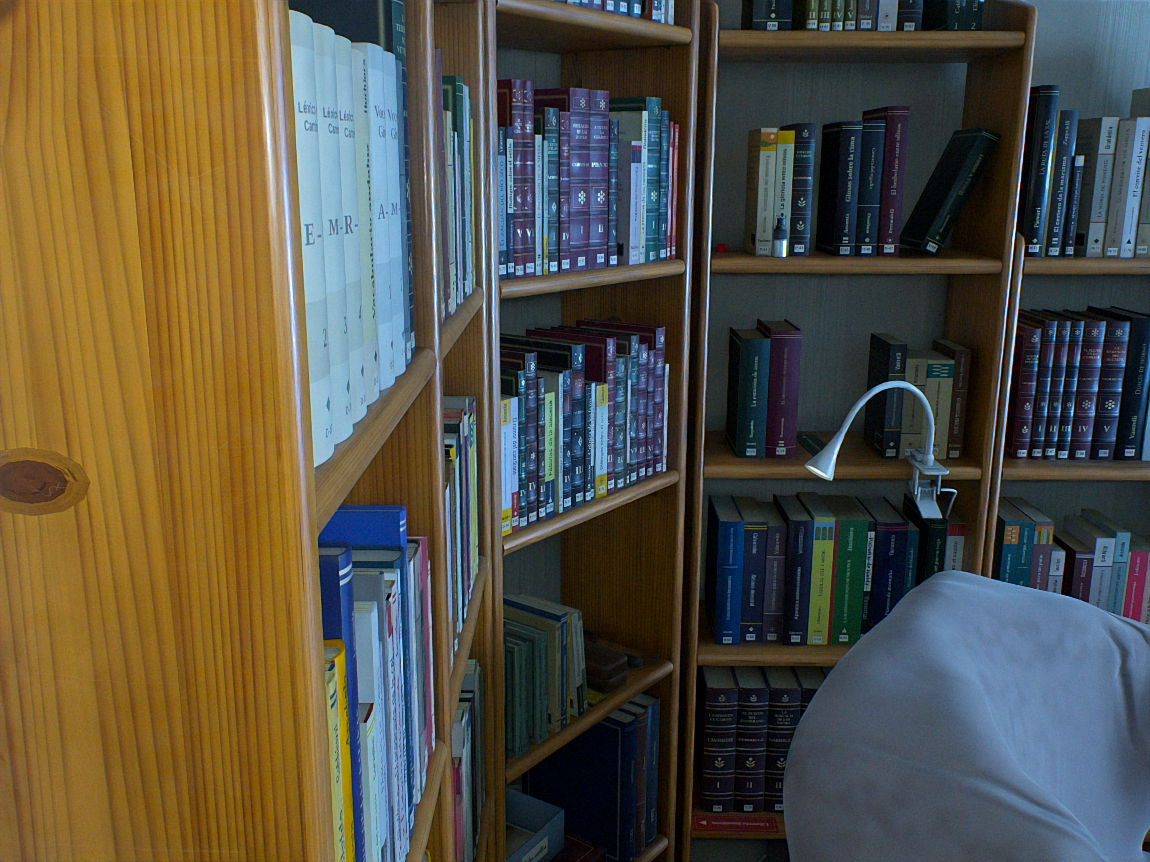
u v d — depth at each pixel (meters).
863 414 2.008
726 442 1.914
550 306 1.962
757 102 1.877
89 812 0.459
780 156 1.693
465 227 1.126
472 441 1.230
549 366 1.512
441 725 0.917
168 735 0.450
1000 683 1.329
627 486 1.646
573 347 1.487
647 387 1.652
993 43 1.608
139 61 0.387
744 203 1.918
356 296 0.578
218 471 0.423
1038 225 1.718
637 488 1.649
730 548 1.839
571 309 1.809
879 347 1.832
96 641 0.440
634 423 1.635
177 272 0.405
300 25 0.461
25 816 0.459
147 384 0.415
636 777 1.802
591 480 1.569
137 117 0.391
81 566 0.433
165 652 0.441
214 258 0.403
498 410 1.349
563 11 1.340
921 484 1.788
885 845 1.081
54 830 0.461
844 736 1.145
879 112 1.727
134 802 0.458
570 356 1.490
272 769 0.454
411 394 0.711
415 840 0.781
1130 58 1.858
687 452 1.860
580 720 1.624
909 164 1.901
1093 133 1.708
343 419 0.546
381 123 0.647
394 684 0.706
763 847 2.226
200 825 0.460
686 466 1.875
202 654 0.442
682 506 1.759
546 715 1.560
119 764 0.454
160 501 0.426
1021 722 1.345
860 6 1.640
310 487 0.433
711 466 1.767
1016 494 2.044
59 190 0.398
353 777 0.595
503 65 1.863
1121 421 1.795
